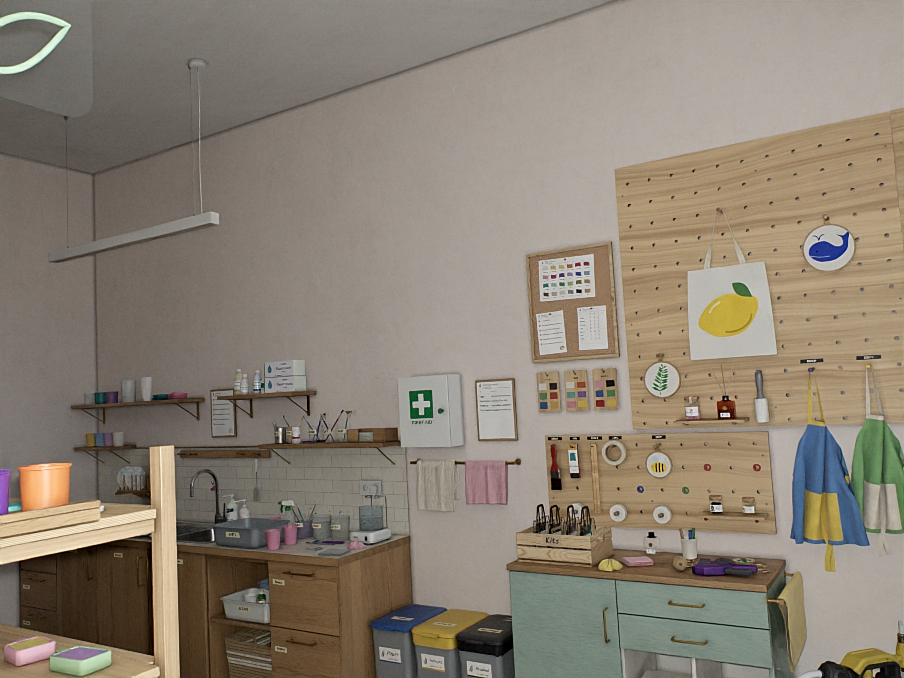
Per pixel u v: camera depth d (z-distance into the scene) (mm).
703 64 3476
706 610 2948
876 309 3038
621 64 3685
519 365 3918
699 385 3395
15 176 5444
